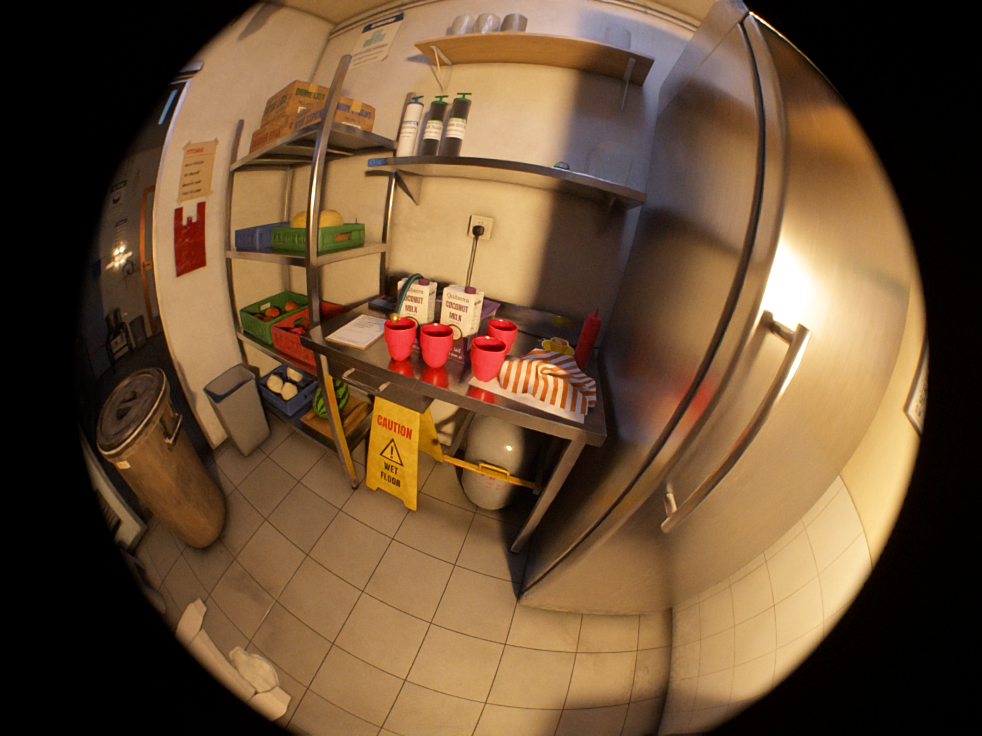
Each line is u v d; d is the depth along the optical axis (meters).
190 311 0.684
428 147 0.719
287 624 0.406
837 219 0.097
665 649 0.503
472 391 0.644
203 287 0.738
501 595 0.821
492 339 0.689
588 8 0.364
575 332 1.039
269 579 0.539
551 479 0.729
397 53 0.628
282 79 0.513
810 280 0.157
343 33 0.508
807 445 0.231
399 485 1.101
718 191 0.279
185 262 0.568
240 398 0.941
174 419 0.447
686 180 0.400
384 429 1.057
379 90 0.746
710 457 0.292
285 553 0.688
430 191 0.951
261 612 0.379
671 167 0.484
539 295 1.042
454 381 0.666
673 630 0.583
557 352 0.892
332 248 0.825
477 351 0.624
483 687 0.426
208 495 0.554
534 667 0.522
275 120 0.546
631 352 0.630
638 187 0.765
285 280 1.294
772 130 0.109
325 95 0.650
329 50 0.579
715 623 0.406
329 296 1.301
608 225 0.860
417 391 0.657
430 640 0.587
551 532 0.807
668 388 0.391
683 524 0.364
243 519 0.703
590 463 0.694
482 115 0.765
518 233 0.956
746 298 0.221
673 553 0.414
